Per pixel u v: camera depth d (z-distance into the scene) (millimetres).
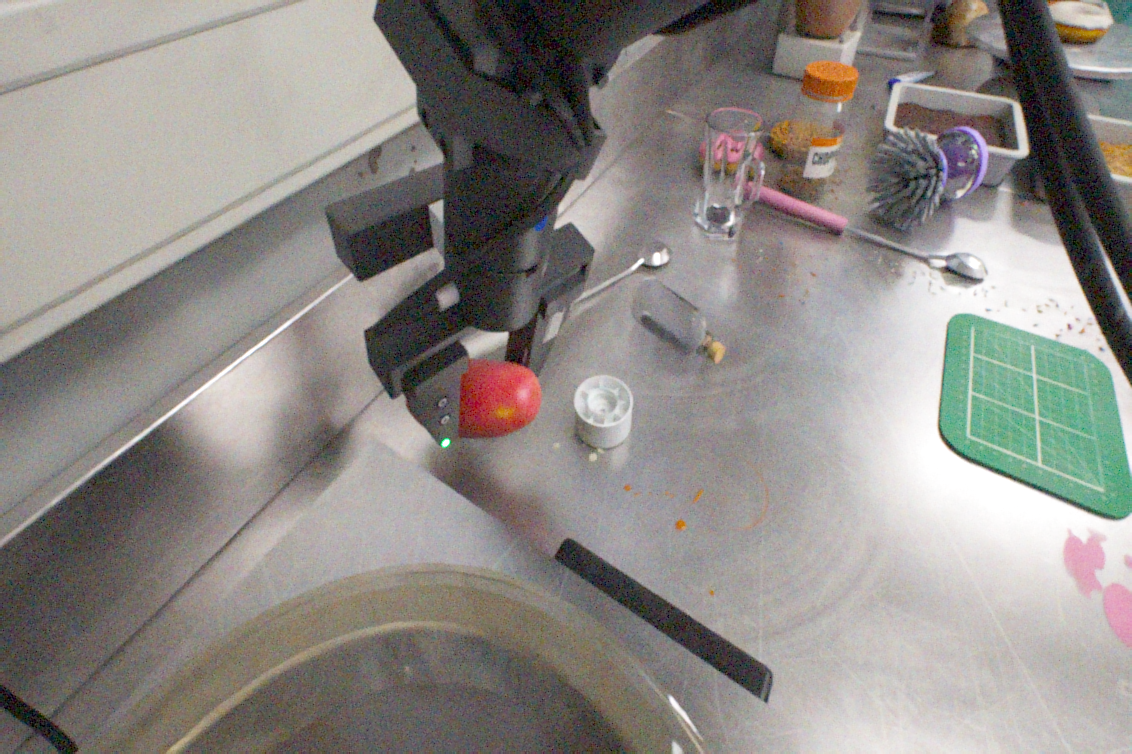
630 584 215
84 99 218
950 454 406
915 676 305
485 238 229
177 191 257
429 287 231
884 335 497
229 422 345
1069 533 361
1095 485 382
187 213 264
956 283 546
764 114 845
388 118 353
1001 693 299
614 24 139
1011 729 287
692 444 419
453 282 260
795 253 588
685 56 867
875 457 406
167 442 314
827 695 300
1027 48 106
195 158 260
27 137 207
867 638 320
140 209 246
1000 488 386
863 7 1036
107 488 293
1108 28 748
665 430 428
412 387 263
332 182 380
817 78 590
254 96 276
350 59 317
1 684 249
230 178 277
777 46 935
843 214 640
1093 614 326
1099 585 337
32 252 218
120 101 228
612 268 578
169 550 335
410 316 249
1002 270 558
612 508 383
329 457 419
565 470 405
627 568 353
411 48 176
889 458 405
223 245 326
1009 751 281
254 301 354
